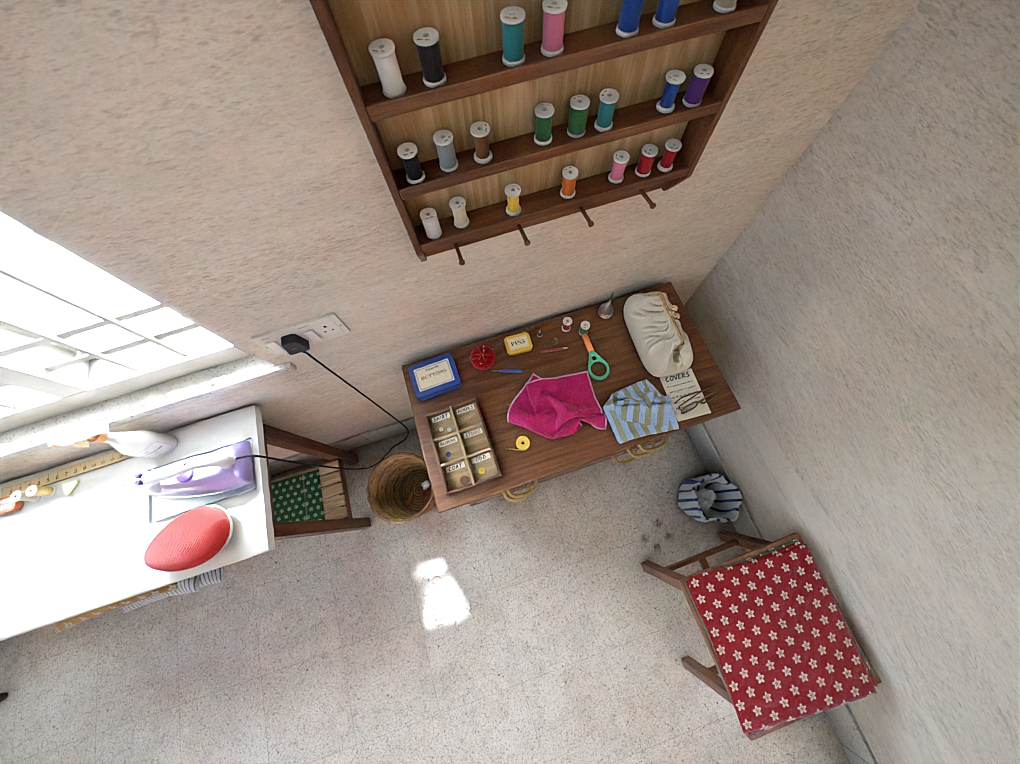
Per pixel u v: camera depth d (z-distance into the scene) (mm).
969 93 564
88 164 434
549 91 522
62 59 351
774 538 1375
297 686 1469
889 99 660
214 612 1566
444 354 1086
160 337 825
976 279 623
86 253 529
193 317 707
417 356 1148
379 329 946
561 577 1562
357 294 798
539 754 1370
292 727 1425
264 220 572
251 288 688
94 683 1495
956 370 689
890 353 792
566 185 650
